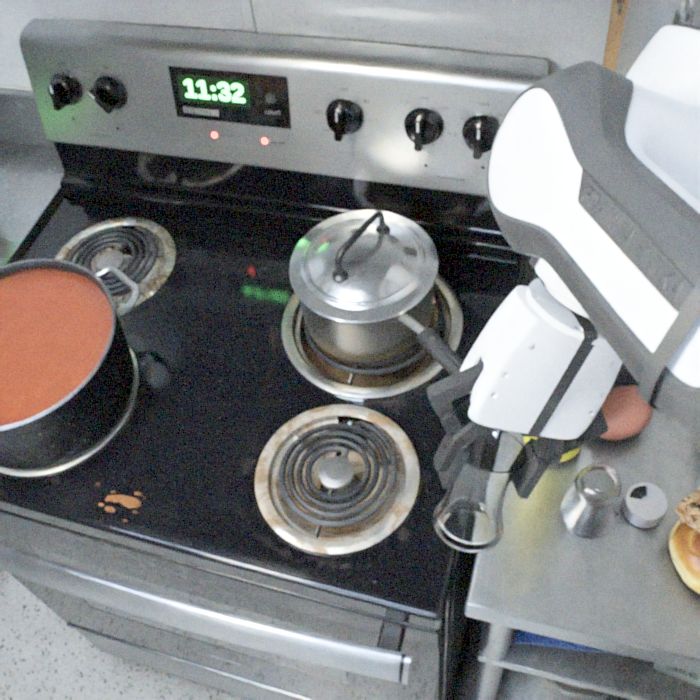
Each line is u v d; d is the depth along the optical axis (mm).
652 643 811
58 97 1148
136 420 1042
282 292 1148
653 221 297
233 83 1077
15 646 1795
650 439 951
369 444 970
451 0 981
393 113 1038
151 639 1426
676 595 838
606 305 316
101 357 942
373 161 1096
